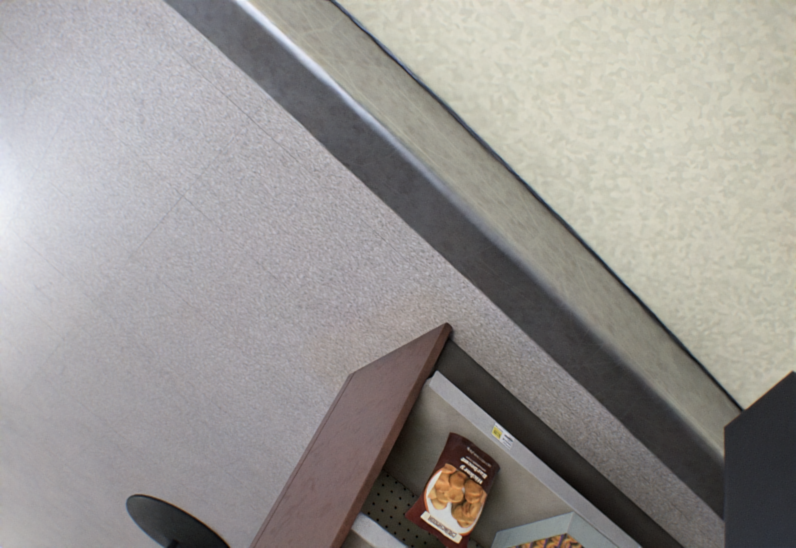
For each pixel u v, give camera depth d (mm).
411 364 1636
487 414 1598
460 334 1670
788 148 210
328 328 1819
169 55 1449
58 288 2168
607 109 225
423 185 234
